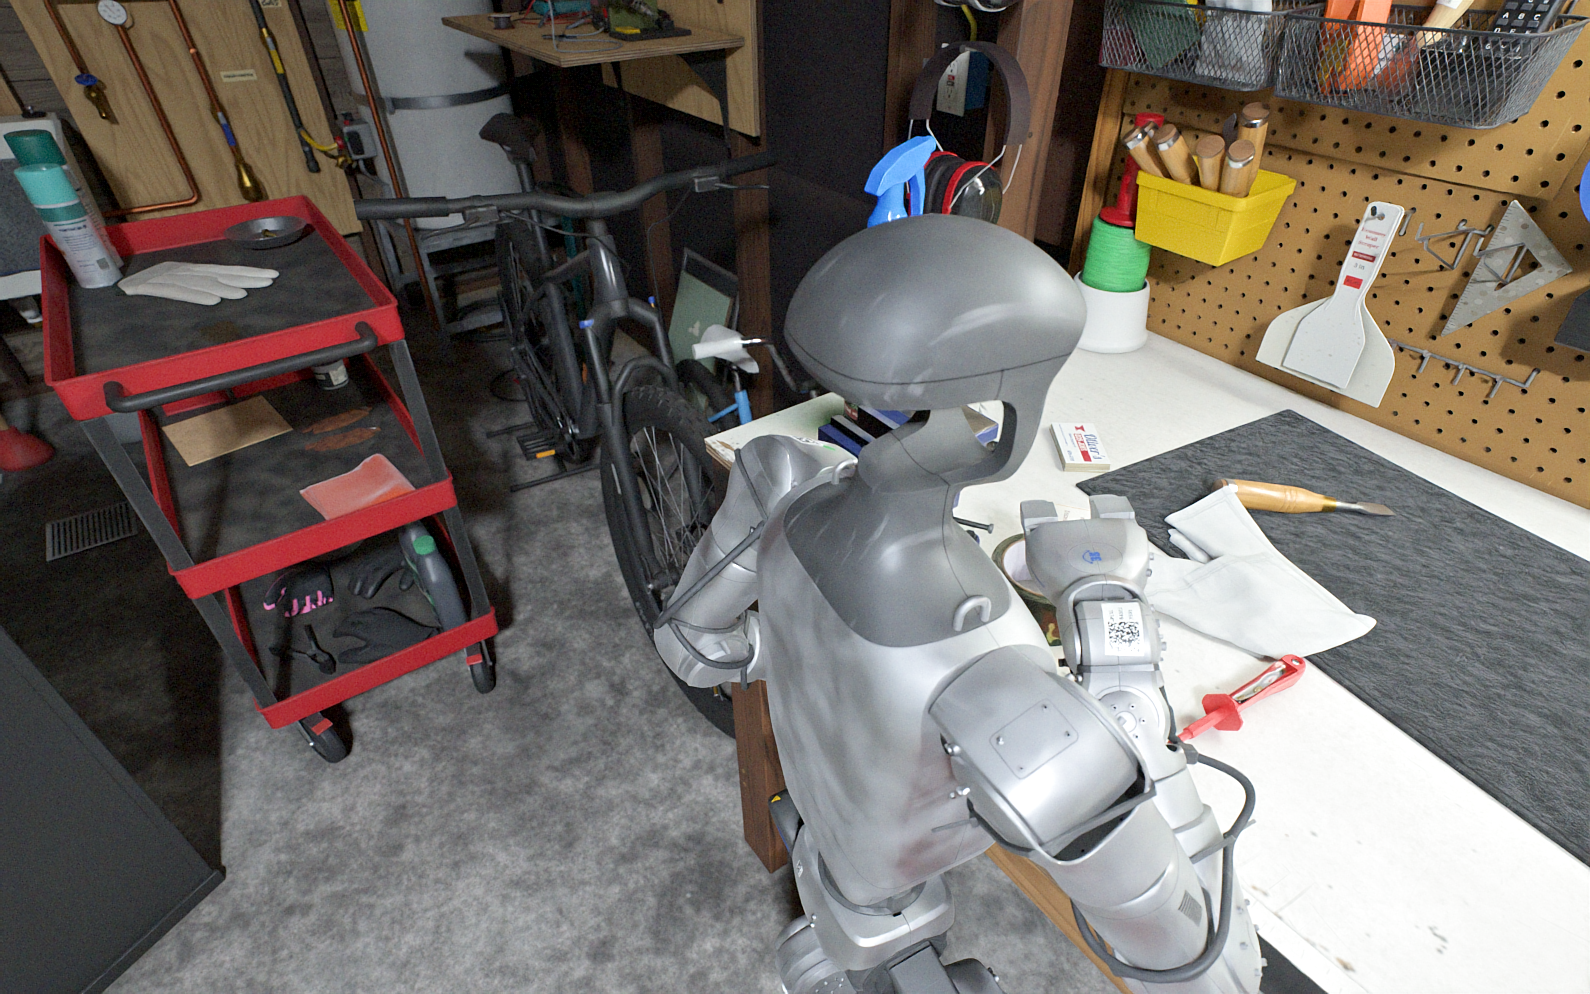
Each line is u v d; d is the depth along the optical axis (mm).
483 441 2680
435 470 1515
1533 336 888
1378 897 564
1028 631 460
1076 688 417
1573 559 834
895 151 843
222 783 1671
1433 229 923
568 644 1975
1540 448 919
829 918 701
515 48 1922
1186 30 936
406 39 2560
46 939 1268
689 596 575
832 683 478
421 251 2826
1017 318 373
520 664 1925
